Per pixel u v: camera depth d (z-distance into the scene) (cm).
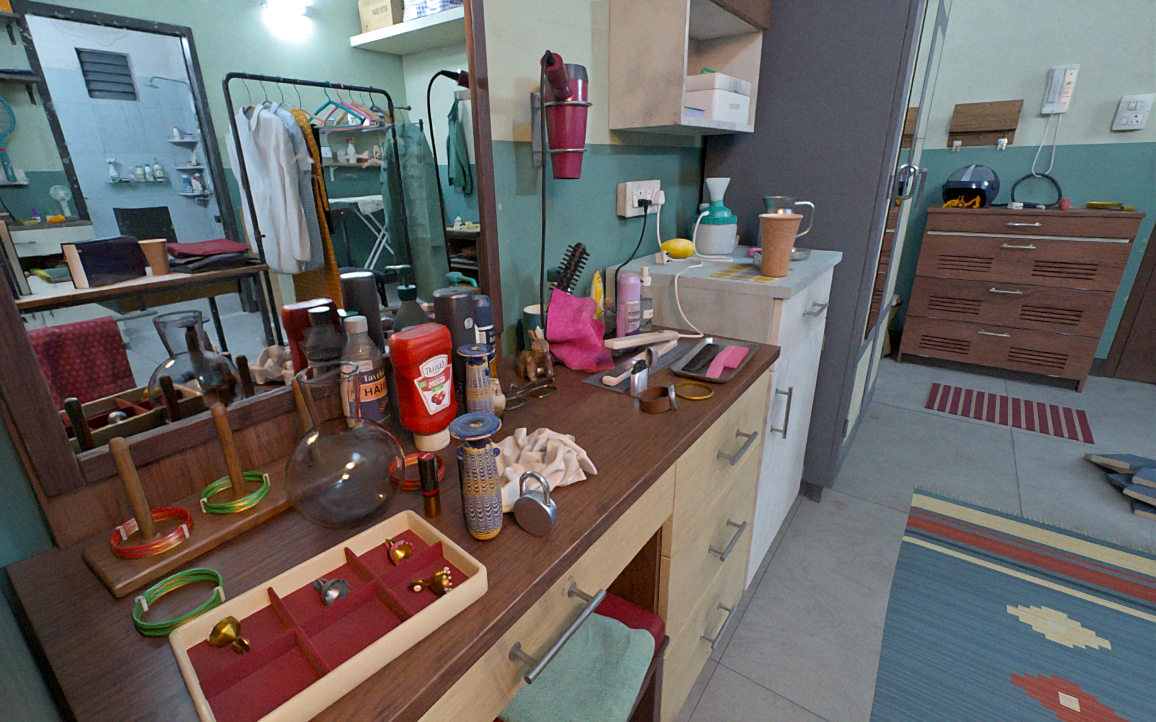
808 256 134.8
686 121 115.1
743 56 144.5
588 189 121.9
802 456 167.1
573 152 98.5
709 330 119.7
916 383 272.5
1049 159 263.5
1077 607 134.8
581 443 72.5
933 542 158.8
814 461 172.5
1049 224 245.0
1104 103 247.1
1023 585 142.1
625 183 131.9
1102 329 244.5
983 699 112.5
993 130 271.1
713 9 119.5
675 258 142.4
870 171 140.4
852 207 145.3
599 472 65.5
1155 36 232.4
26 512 53.6
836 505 177.5
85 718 37.1
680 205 162.7
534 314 99.1
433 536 51.6
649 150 141.1
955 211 263.7
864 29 132.6
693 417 79.1
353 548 50.8
